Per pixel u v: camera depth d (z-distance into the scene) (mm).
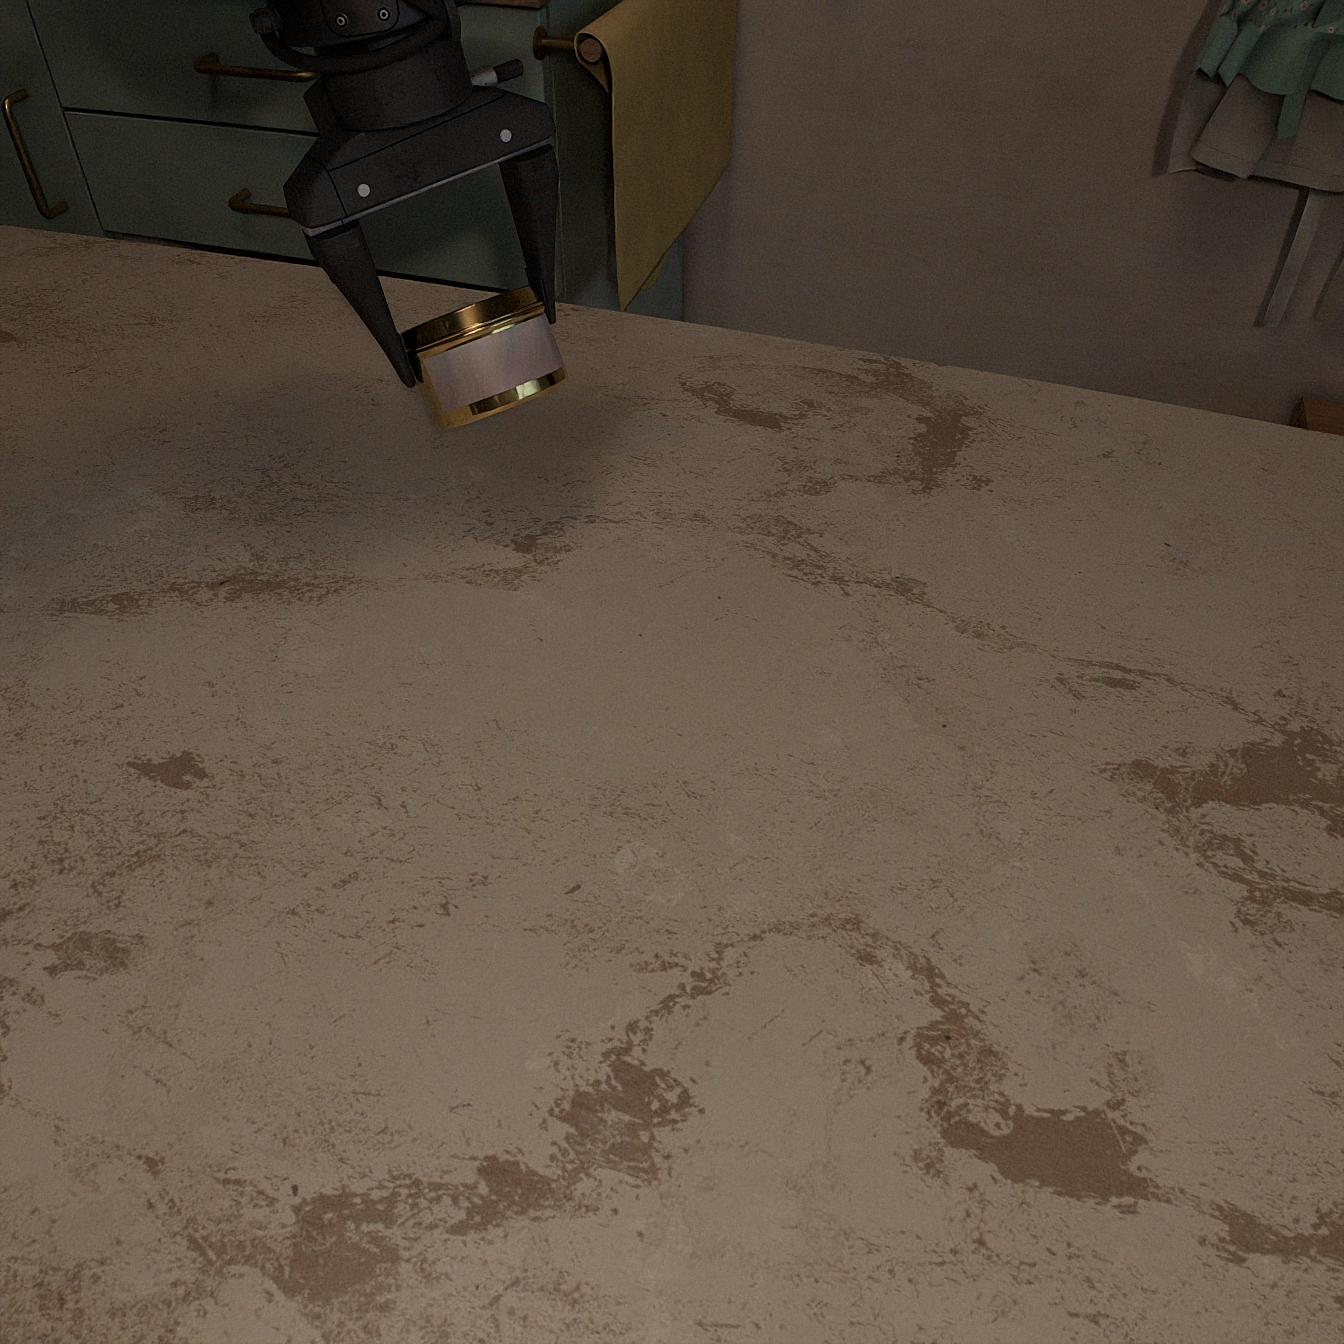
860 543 630
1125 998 431
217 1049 414
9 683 548
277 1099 400
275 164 1137
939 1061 413
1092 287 1395
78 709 536
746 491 664
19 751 517
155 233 1250
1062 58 1226
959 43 1250
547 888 467
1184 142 1168
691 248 1537
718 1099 403
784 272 1517
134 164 1192
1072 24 1199
